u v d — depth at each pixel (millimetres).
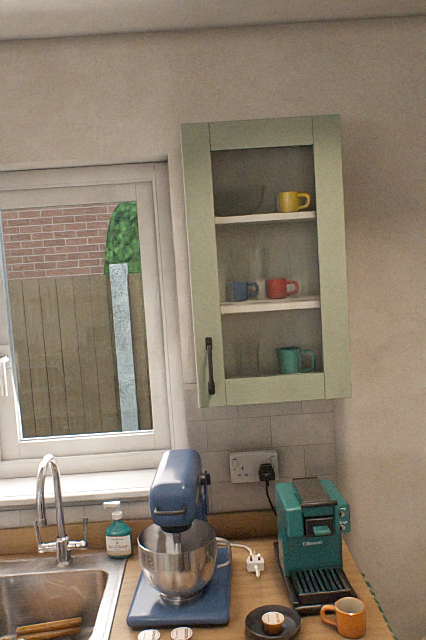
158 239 2041
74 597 1822
